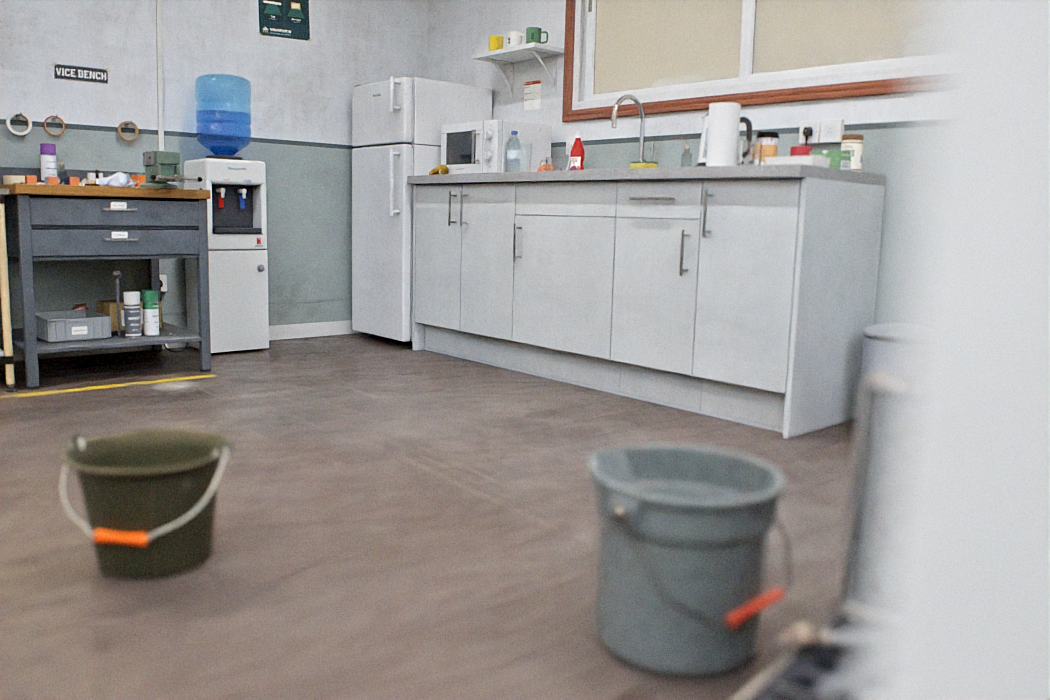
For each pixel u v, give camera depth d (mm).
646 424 2987
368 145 4619
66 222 3257
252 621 1464
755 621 1358
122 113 4029
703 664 1308
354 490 2186
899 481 247
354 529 1915
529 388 3563
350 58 4800
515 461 2490
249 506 2040
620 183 3303
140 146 4105
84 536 1812
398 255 4462
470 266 4056
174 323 4333
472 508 2078
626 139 4011
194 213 3589
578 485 2281
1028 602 222
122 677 1267
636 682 1306
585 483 2300
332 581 1638
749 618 1337
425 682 1290
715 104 2998
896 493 248
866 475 1208
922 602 244
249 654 1353
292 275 4740
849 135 3021
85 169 3952
